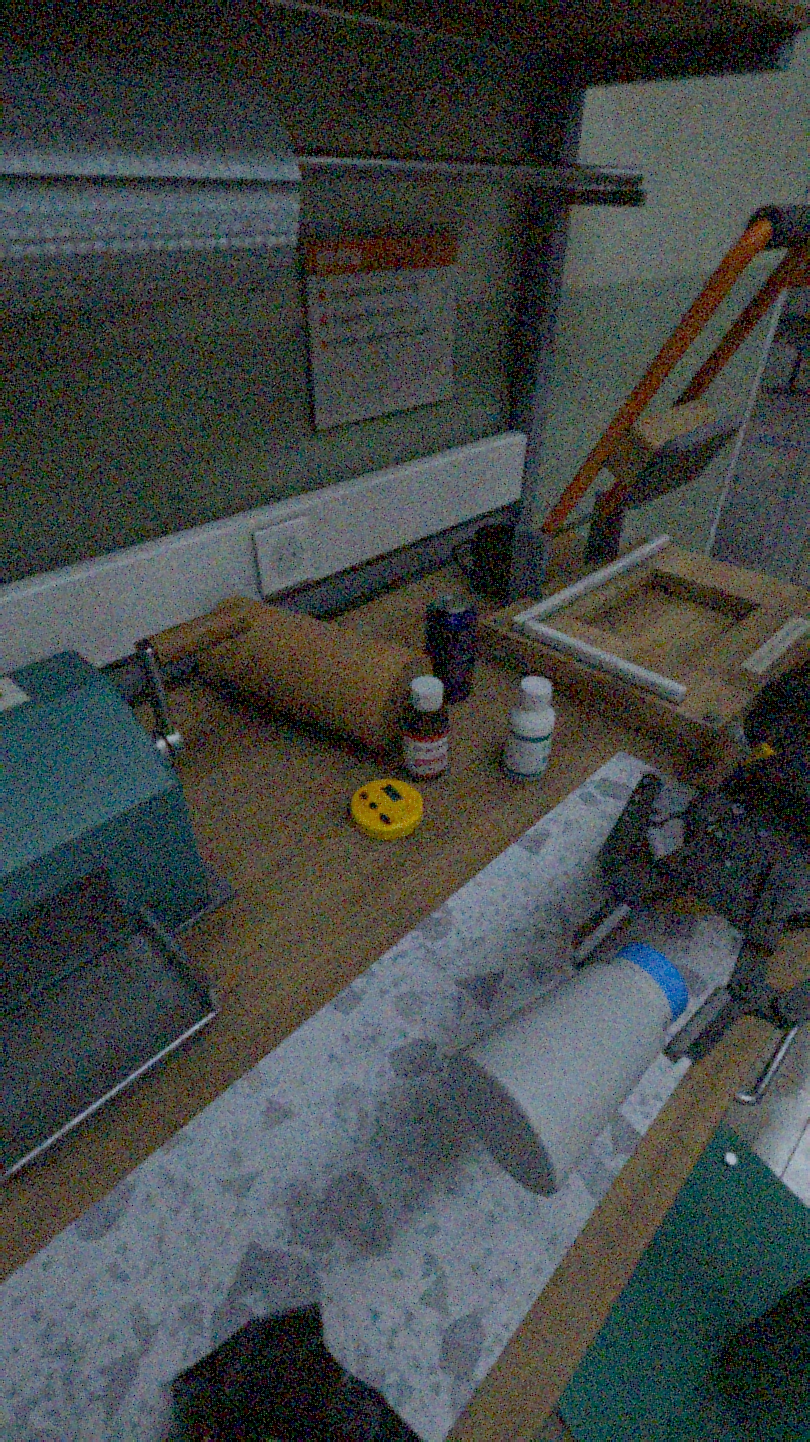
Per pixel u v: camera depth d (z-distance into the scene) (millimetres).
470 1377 353
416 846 641
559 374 1201
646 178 1138
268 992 523
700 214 1296
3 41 406
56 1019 467
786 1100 1293
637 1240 402
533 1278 386
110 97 424
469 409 1077
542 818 670
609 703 788
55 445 676
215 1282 383
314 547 910
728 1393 953
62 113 405
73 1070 440
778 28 715
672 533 1862
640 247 1208
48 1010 472
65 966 486
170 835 505
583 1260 394
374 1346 363
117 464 727
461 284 955
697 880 334
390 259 846
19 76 394
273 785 705
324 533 911
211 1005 468
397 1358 359
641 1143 443
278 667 725
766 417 5288
